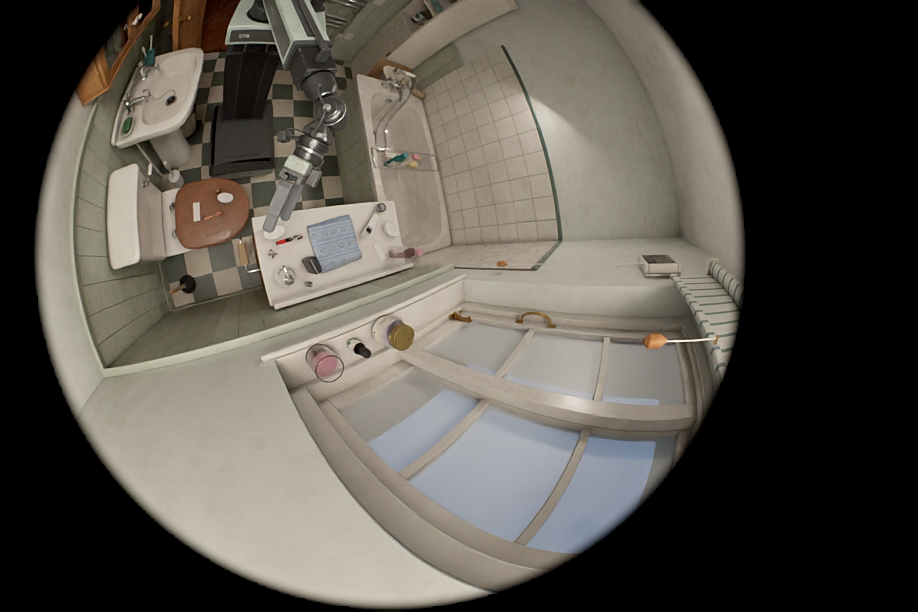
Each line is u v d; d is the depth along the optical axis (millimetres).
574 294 493
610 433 144
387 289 793
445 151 1710
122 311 385
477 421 335
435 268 1063
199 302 1103
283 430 213
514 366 427
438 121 1673
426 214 1934
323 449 256
